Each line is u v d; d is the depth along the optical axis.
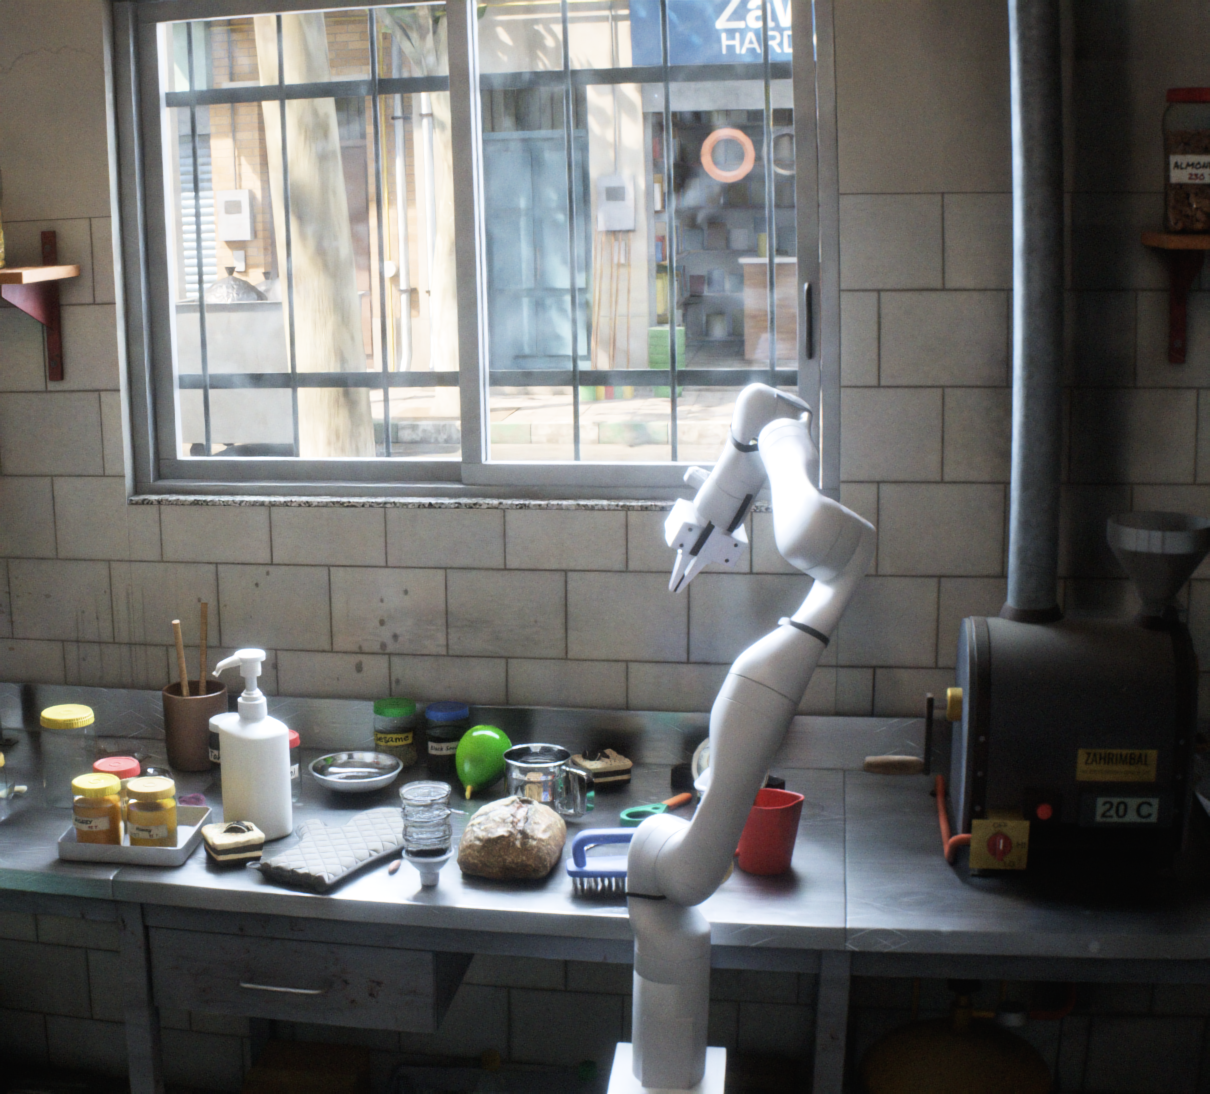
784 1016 2.823
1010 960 2.099
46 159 2.965
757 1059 2.791
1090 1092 2.683
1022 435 2.284
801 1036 2.819
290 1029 3.104
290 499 2.939
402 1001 2.367
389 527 2.891
